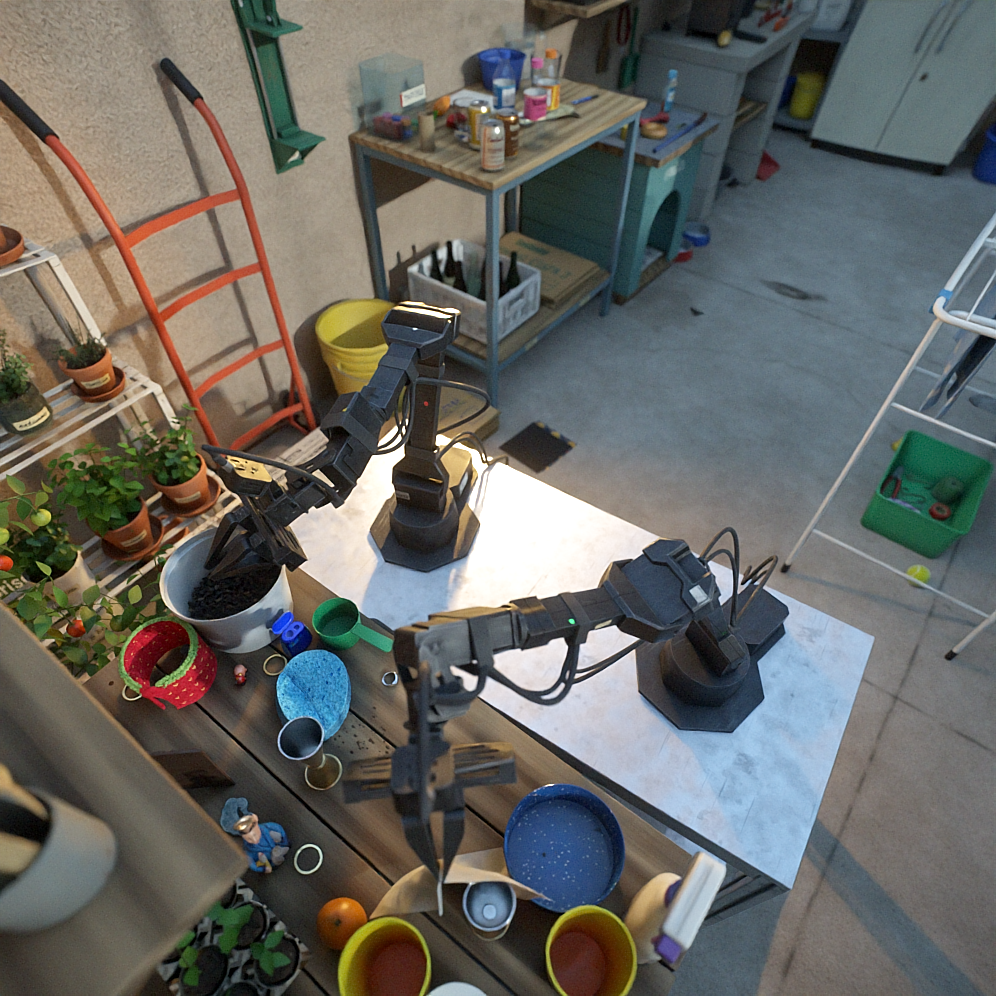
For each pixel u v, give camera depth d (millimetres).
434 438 1123
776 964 1345
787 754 997
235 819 748
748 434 2371
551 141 1941
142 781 422
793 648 1113
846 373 2606
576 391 2518
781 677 1079
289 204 1935
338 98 1884
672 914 503
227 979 632
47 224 1460
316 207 2018
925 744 1645
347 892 707
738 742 1009
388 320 981
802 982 1328
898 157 3842
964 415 2455
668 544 734
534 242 2735
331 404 2452
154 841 399
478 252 2463
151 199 1606
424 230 2465
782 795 958
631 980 556
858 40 3615
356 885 711
